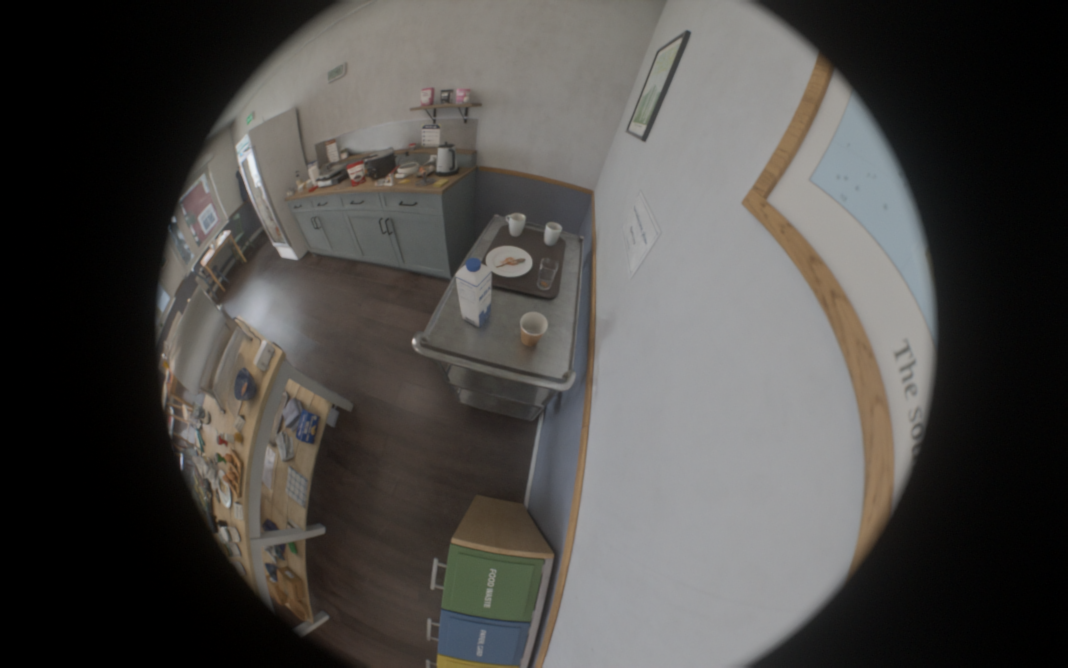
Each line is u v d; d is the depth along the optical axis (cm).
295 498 45.4
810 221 8.4
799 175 8.1
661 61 34.2
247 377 32.8
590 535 33.8
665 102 38.4
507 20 39.1
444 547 81.3
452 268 170.8
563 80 80.5
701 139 25.4
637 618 10.6
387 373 130.8
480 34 47.5
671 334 32.5
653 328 38.5
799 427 8.8
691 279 29.5
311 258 162.2
